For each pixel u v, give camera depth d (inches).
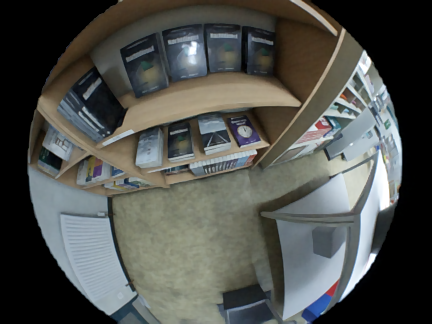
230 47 10.40
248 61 11.82
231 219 34.18
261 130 25.13
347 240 3.90
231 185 38.65
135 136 21.27
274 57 10.99
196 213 35.12
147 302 14.92
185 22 6.25
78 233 10.26
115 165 14.67
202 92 11.59
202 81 12.74
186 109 10.45
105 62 6.32
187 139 21.92
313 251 19.23
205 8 4.33
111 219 31.15
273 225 32.49
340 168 39.24
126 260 25.11
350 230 4.13
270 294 18.84
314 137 23.48
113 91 12.02
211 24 6.90
